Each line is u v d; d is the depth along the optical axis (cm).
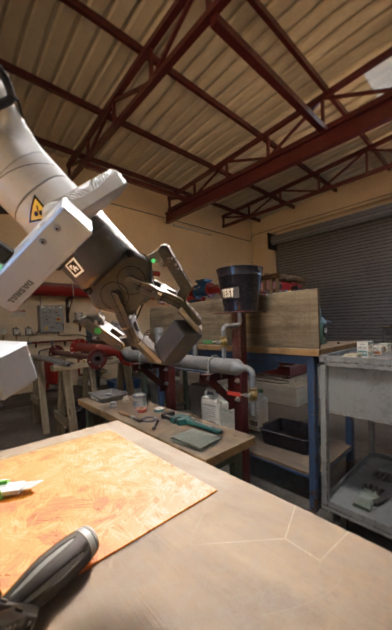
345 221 642.5
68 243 19.8
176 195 556.8
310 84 377.2
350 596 22.6
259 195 683.2
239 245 816.9
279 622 20.8
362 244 647.7
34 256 19.6
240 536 29.3
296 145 400.6
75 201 23.7
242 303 143.0
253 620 21.0
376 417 111.0
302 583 23.8
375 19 300.8
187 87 360.4
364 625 20.3
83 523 31.7
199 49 320.8
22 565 26.3
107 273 31.1
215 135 463.7
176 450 50.4
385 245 613.8
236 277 141.3
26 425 297.3
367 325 647.2
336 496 130.5
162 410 146.2
